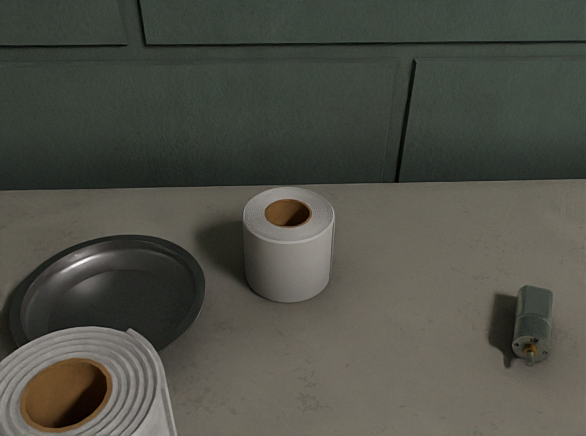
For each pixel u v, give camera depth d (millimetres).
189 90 444
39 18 405
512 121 475
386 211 436
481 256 397
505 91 458
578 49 443
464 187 462
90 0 399
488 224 425
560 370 322
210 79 439
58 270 363
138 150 474
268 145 477
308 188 458
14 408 187
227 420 296
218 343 335
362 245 405
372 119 467
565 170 508
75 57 427
